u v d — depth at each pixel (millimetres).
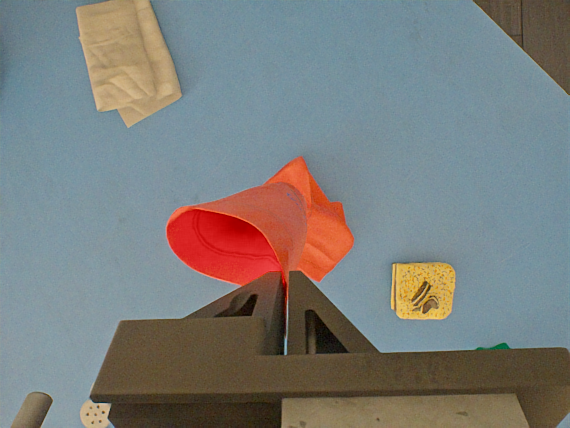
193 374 71
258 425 76
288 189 251
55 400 562
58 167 569
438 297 526
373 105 573
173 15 574
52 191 568
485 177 573
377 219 570
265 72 573
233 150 571
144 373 72
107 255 567
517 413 63
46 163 569
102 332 565
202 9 574
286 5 575
